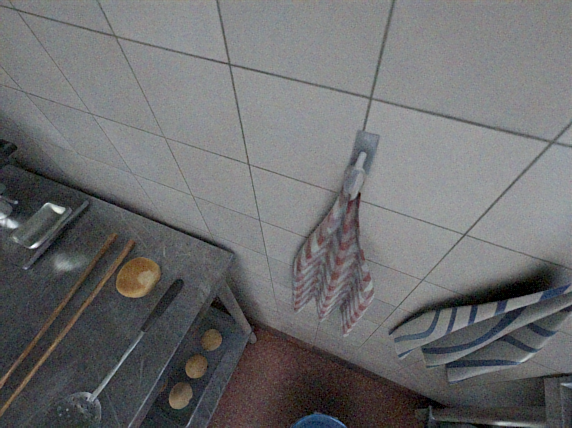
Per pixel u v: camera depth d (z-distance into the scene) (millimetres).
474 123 257
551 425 547
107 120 499
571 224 298
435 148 292
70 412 533
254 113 352
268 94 321
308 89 297
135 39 335
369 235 456
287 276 742
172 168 540
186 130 432
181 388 1095
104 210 776
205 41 300
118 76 398
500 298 448
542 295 343
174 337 602
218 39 292
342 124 314
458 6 200
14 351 590
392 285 555
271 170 427
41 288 660
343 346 1083
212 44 300
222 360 1194
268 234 596
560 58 201
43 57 432
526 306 383
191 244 720
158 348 590
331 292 558
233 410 1285
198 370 1130
